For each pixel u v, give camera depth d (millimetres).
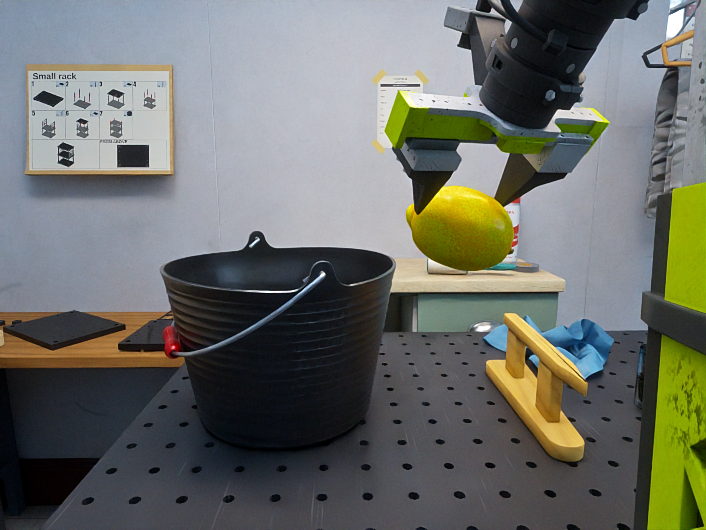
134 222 1471
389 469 550
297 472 545
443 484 523
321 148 1435
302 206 1468
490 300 1193
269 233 1483
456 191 388
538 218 1486
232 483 525
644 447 80
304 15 1363
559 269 1518
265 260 817
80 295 1513
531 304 1196
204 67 1386
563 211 1482
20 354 1150
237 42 1374
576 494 507
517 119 316
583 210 1483
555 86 289
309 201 1465
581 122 360
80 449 1617
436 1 1360
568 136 356
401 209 1474
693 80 75
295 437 574
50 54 1374
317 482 527
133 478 534
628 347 949
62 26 1360
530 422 629
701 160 72
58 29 1361
